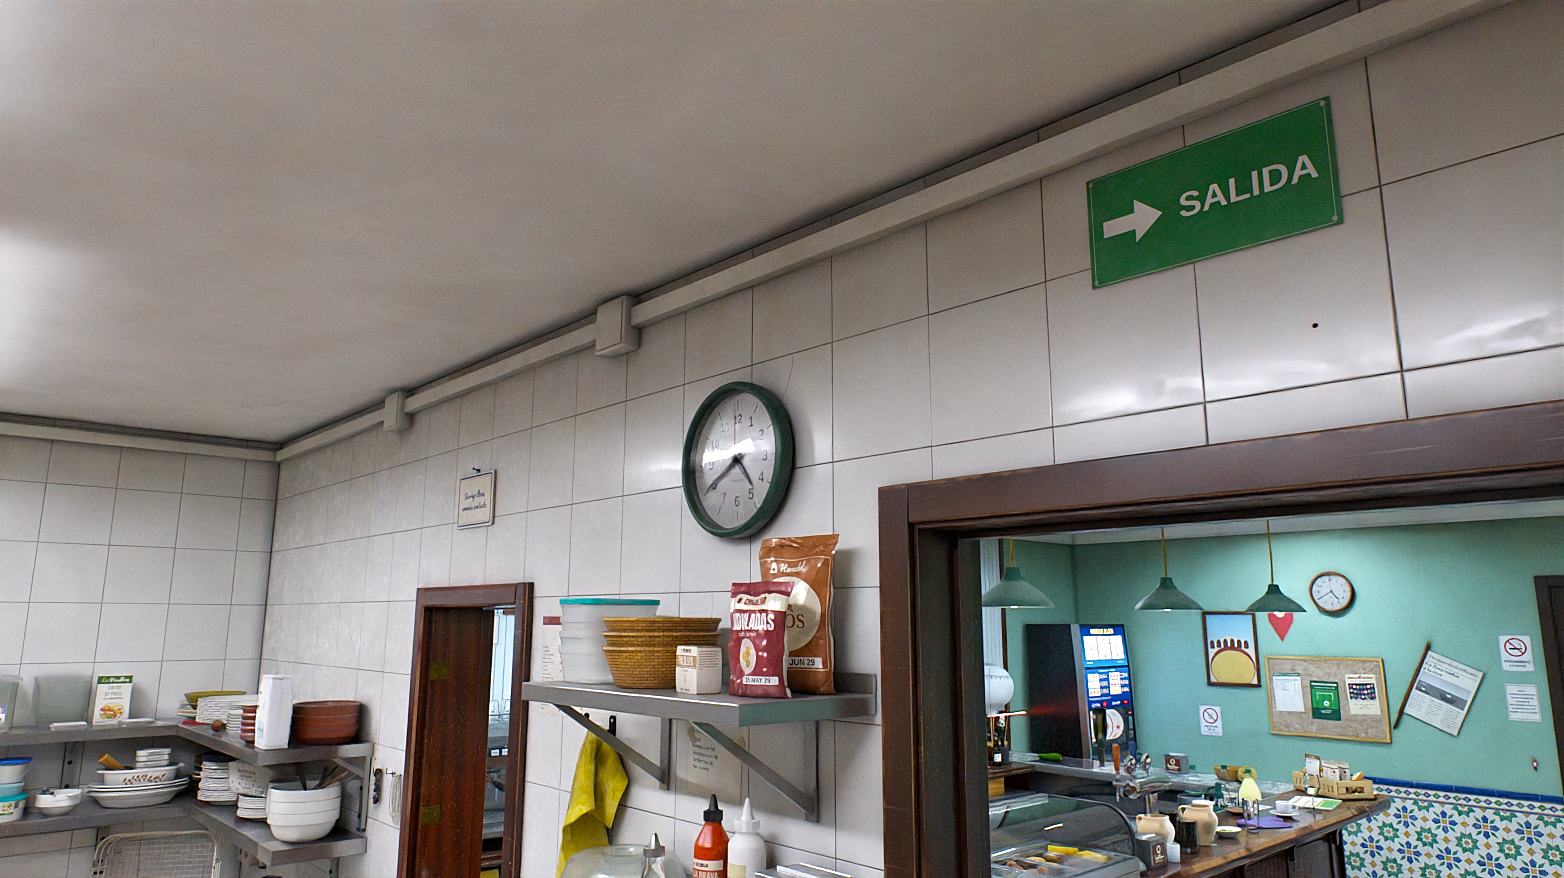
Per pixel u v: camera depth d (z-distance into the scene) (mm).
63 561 3392
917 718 1409
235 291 2088
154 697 3517
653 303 2011
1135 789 4327
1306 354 1080
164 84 1279
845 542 1560
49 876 3254
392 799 2681
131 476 3560
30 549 3336
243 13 1128
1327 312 1070
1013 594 3255
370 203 1643
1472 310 970
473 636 2752
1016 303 1375
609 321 2091
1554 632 5447
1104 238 1282
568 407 2265
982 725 1493
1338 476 1027
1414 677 5906
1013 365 1365
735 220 1708
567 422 2260
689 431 1833
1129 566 7356
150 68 1242
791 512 1662
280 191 1598
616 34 1166
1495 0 975
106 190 1597
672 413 1956
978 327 1419
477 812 2708
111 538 3494
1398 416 1006
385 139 1424
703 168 1512
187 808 3301
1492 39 987
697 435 1842
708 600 1797
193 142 1435
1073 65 1228
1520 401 932
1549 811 5374
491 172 1528
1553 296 923
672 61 1222
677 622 1580
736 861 1523
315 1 1106
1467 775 5665
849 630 1530
